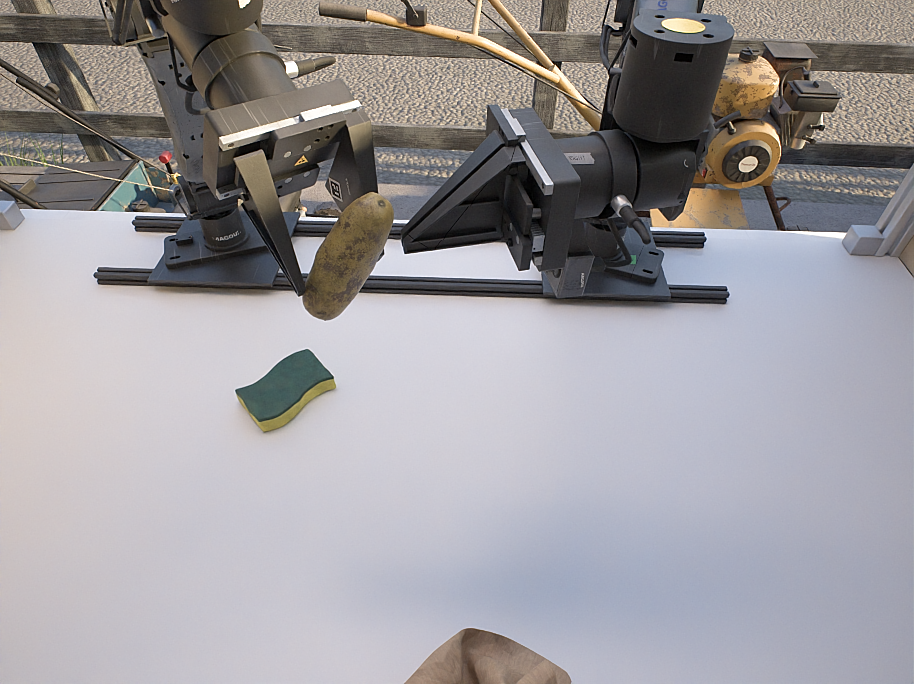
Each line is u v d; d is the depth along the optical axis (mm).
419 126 2329
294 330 842
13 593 586
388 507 654
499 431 725
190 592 588
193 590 589
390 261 953
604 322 860
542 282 882
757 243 995
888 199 2587
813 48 2027
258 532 632
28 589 588
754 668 545
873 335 847
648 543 628
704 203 1884
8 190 1650
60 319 853
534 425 732
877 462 700
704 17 371
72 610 575
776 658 551
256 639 558
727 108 1681
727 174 1770
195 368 791
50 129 2441
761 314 875
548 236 386
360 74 3454
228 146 359
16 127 2445
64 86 2330
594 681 536
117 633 561
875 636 565
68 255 955
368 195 398
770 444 716
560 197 365
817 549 625
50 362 796
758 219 2458
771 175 1882
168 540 625
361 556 615
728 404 758
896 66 2051
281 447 706
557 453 704
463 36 1480
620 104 386
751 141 1702
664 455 704
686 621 573
